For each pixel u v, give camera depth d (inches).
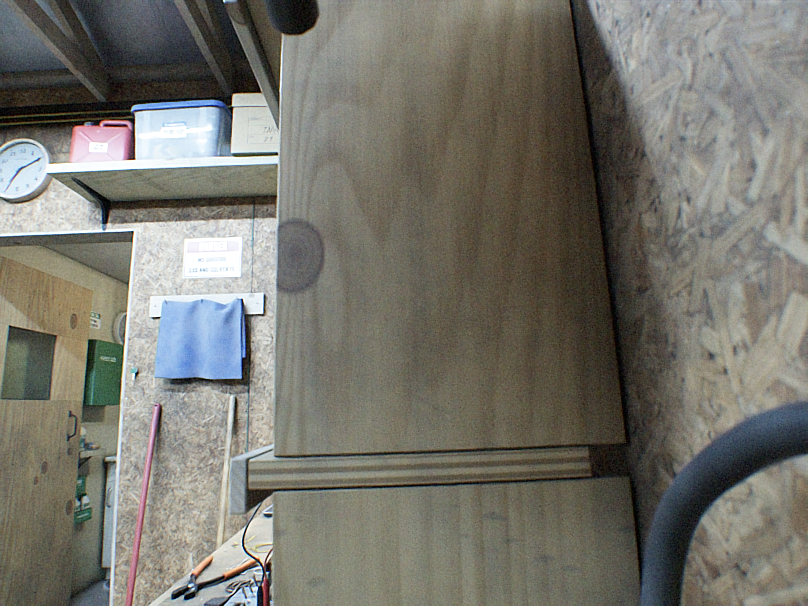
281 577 11.62
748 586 8.18
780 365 7.45
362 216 13.51
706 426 9.36
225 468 73.80
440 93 14.33
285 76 14.39
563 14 14.96
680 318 10.17
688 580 9.98
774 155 7.42
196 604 33.91
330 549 11.77
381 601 11.54
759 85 7.65
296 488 12.02
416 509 11.98
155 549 74.08
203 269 83.18
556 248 13.40
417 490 12.07
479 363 12.73
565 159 13.94
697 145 9.36
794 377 7.18
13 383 108.97
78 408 123.85
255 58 17.37
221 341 77.45
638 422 12.09
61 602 112.94
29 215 84.89
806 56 6.70
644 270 11.60
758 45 7.61
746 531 8.25
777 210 7.42
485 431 12.38
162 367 77.28
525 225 13.52
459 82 14.41
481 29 14.80
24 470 103.91
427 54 14.59
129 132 79.71
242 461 12.09
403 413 12.45
